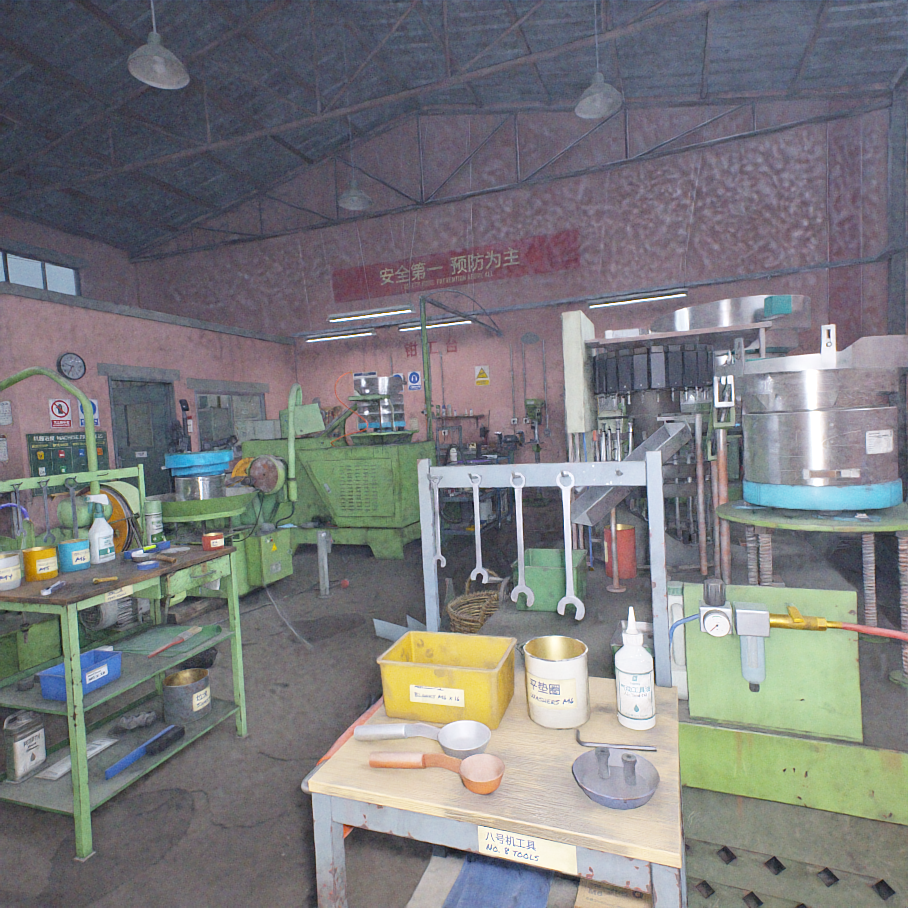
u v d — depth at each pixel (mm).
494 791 703
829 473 1176
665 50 7076
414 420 9689
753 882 1086
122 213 10034
